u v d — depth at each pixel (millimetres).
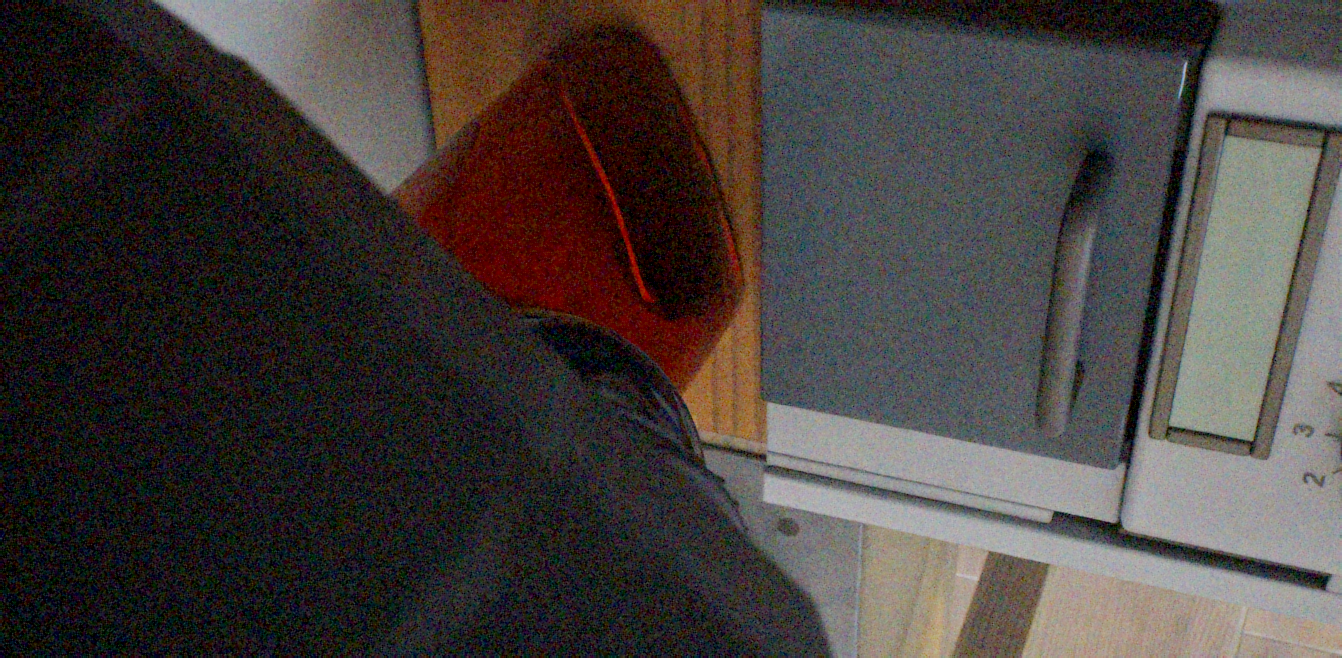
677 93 431
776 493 408
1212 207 318
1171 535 369
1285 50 304
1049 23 316
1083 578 1433
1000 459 381
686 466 111
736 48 417
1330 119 300
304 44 404
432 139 476
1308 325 326
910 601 646
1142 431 356
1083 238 304
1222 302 329
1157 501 365
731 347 475
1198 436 349
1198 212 318
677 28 419
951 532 395
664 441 115
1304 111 301
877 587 648
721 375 482
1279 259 319
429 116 472
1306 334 328
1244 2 325
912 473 393
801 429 397
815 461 402
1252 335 331
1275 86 300
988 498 389
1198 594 380
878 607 654
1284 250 318
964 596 1495
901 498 397
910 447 388
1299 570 366
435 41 448
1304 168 307
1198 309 332
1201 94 307
